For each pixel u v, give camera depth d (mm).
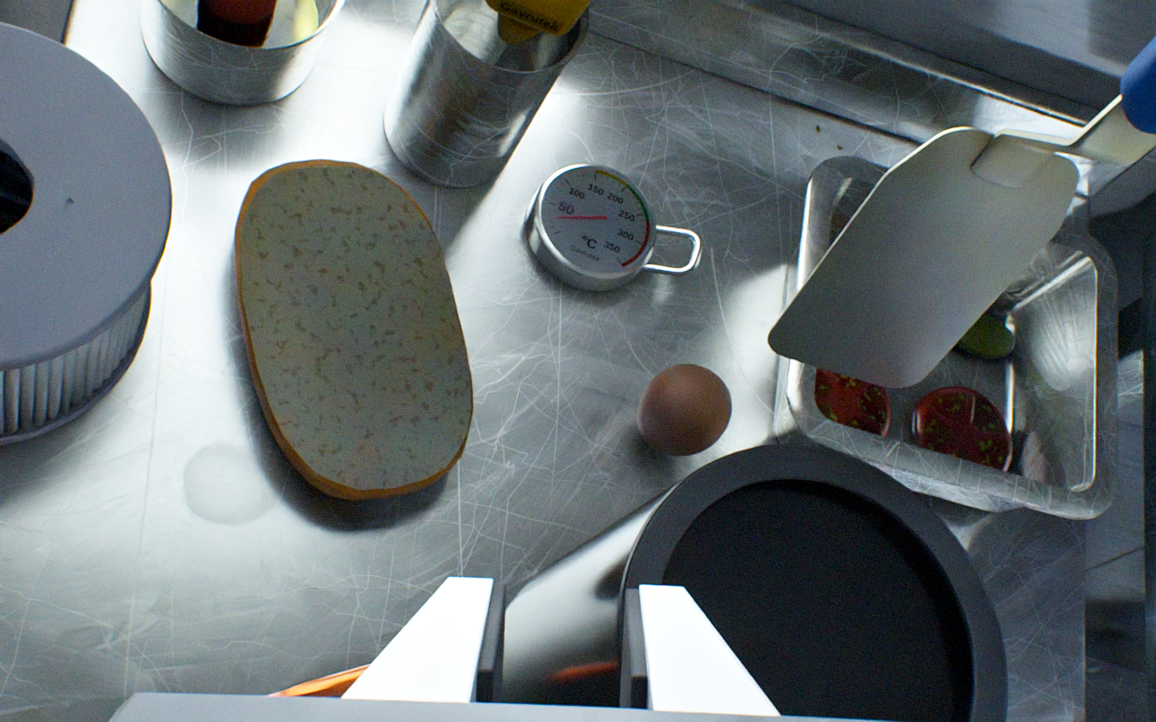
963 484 760
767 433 812
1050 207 621
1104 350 818
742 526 610
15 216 718
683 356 813
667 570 593
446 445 721
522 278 800
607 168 821
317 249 737
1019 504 768
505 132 761
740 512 612
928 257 647
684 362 812
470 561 735
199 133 772
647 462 784
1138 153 536
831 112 901
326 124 797
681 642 202
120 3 785
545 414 775
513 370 779
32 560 675
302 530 715
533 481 760
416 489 718
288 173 747
